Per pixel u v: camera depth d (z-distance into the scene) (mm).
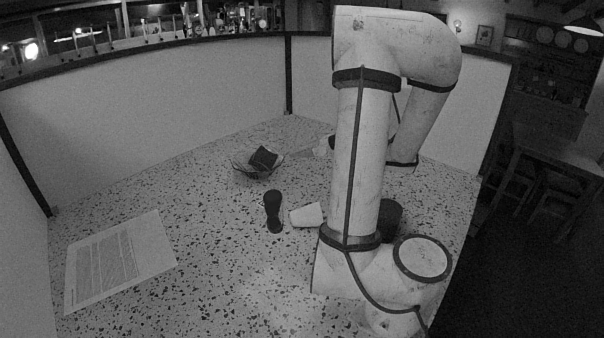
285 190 961
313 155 837
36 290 423
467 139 1018
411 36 320
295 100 1666
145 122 1021
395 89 372
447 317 1197
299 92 1611
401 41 326
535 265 1409
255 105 1499
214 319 514
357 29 332
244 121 1482
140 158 1061
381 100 363
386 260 411
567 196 1475
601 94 2217
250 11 3142
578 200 1338
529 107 2790
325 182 1008
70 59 1771
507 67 775
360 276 403
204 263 656
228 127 1408
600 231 1587
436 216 820
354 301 563
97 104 823
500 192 1778
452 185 984
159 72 983
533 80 2730
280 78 1567
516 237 1673
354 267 400
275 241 738
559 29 2304
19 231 475
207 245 715
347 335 488
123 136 960
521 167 1774
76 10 1763
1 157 514
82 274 569
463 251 1612
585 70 2160
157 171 1081
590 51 2118
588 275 1232
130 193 928
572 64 2302
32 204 652
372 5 2754
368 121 367
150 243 704
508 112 3047
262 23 1974
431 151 1170
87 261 612
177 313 517
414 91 453
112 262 623
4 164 522
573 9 2064
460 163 1085
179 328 484
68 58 1770
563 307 1082
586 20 1021
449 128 1059
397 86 358
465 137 1021
